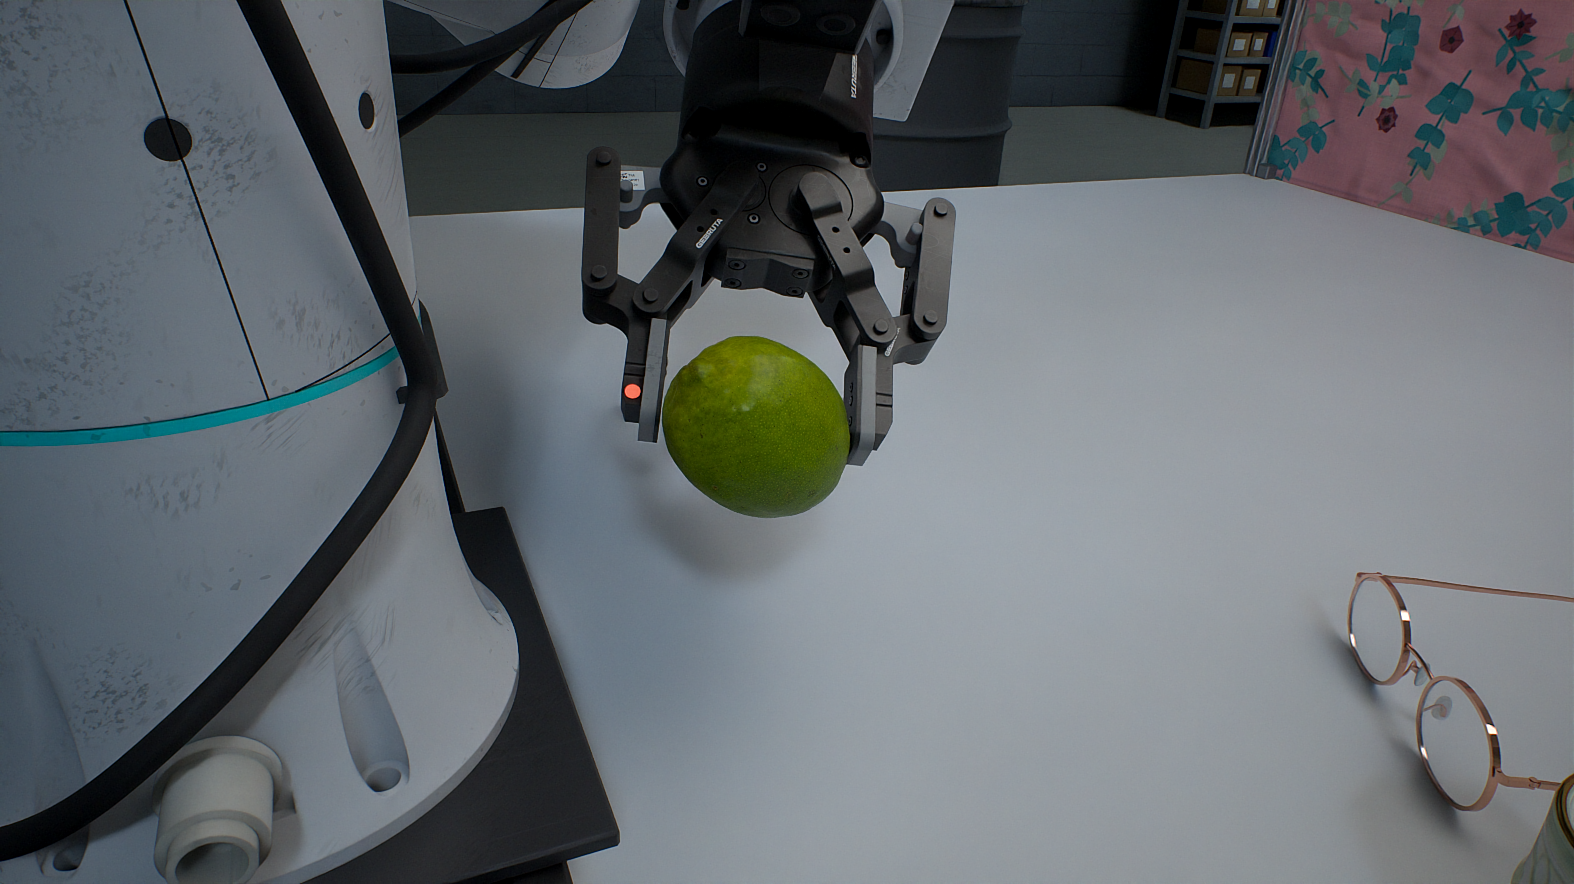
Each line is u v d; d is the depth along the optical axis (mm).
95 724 234
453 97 494
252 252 209
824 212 362
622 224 370
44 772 241
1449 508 560
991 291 865
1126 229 1081
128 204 192
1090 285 895
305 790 255
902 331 360
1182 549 507
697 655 414
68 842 250
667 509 516
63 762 242
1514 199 1096
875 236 1004
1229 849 338
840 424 327
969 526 516
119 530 217
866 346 351
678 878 317
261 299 214
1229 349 768
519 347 699
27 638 226
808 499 327
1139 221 1116
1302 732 391
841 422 328
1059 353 742
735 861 323
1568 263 1050
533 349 697
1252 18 6214
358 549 253
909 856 329
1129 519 531
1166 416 651
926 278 365
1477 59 1111
